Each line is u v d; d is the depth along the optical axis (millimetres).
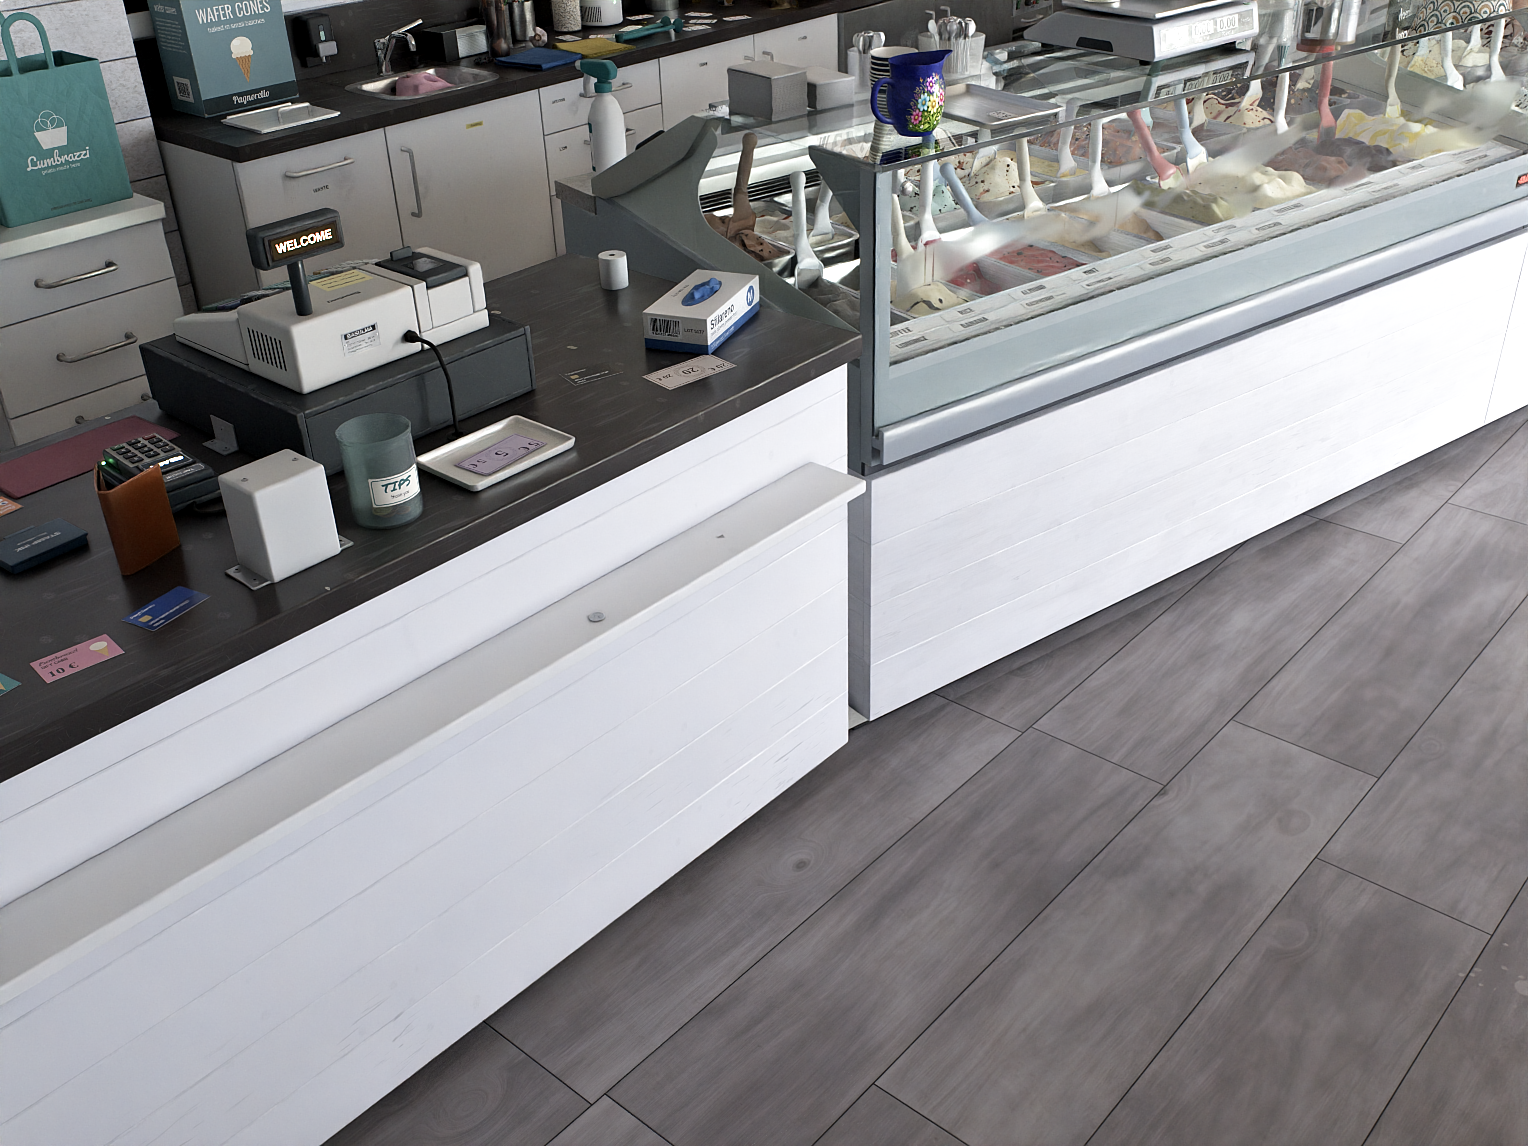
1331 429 3526
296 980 1969
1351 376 3484
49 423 3297
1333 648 3226
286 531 1779
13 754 1534
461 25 4563
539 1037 2352
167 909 1773
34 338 3213
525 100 4292
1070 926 2525
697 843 2590
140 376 3426
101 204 3303
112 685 1614
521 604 2066
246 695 1761
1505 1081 2222
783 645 2598
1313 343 3331
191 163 3824
